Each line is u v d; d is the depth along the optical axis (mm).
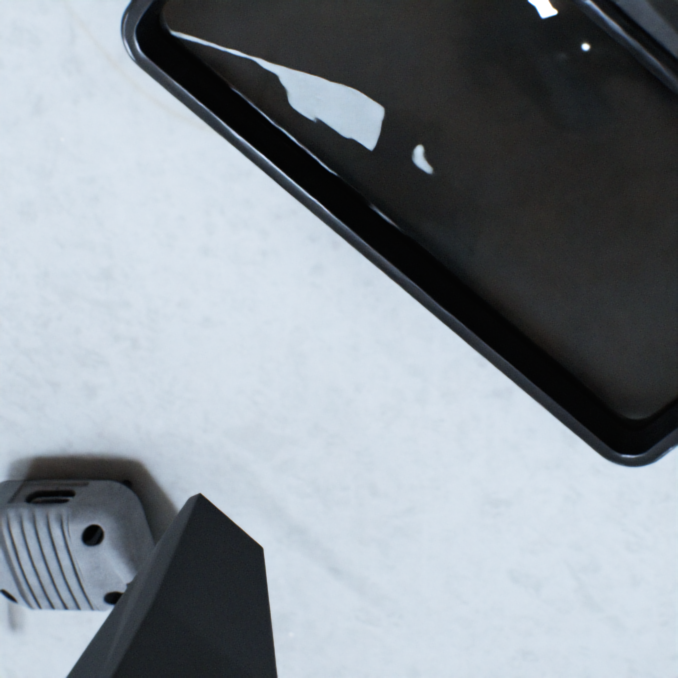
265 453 288
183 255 271
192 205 265
